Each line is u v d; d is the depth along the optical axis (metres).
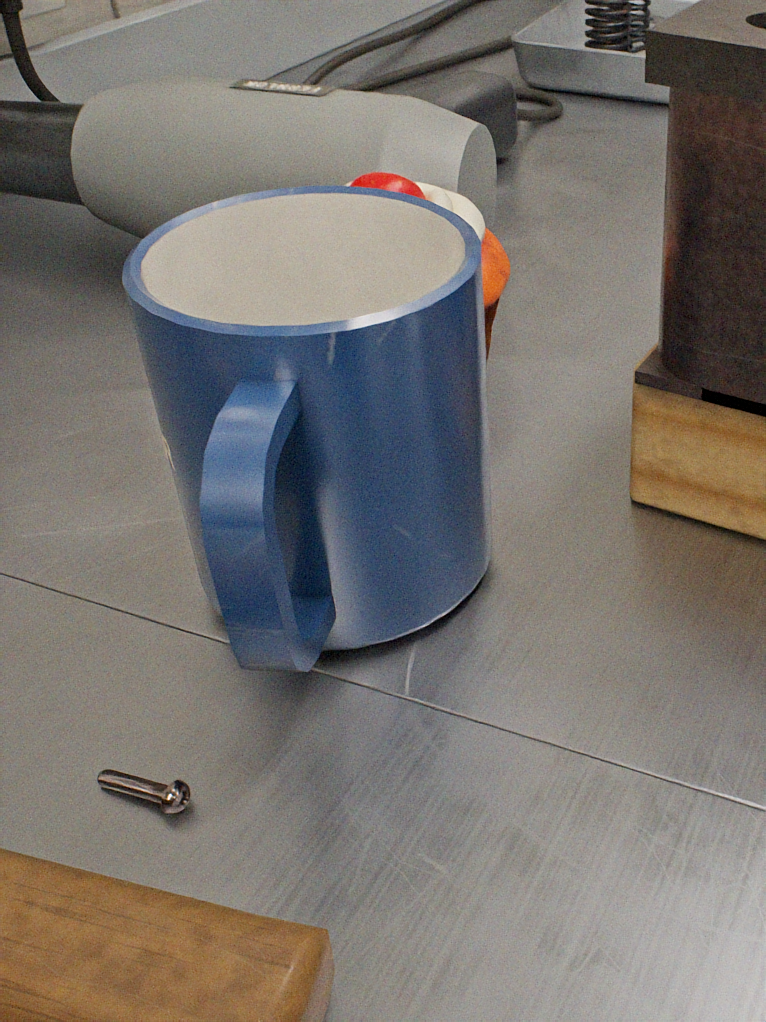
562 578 0.319
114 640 0.292
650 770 0.264
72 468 0.352
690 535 0.337
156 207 0.440
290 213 0.299
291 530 0.264
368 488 0.262
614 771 0.264
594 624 0.304
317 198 0.299
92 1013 0.189
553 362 0.418
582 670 0.290
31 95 0.526
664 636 0.301
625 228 0.522
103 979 0.192
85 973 0.193
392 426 0.257
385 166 0.422
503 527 0.337
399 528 0.273
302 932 0.203
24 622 0.296
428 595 0.290
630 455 0.371
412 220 0.297
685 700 0.283
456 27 0.800
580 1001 0.218
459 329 0.262
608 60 0.661
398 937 0.227
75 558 0.317
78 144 0.443
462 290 0.259
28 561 0.315
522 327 0.440
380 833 0.247
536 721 0.275
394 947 0.225
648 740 0.272
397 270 0.308
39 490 0.342
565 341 0.432
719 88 0.261
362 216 0.302
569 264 0.488
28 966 0.193
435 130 0.430
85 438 0.366
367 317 0.241
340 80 0.688
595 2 0.675
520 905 0.234
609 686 0.286
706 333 0.297
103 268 0.466
